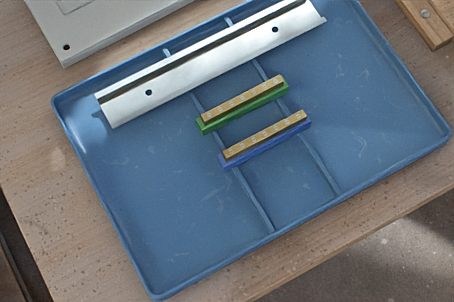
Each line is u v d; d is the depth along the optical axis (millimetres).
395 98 608
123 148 597
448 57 626
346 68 619
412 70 622
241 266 563
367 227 573
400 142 594
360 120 602
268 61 623
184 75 611
